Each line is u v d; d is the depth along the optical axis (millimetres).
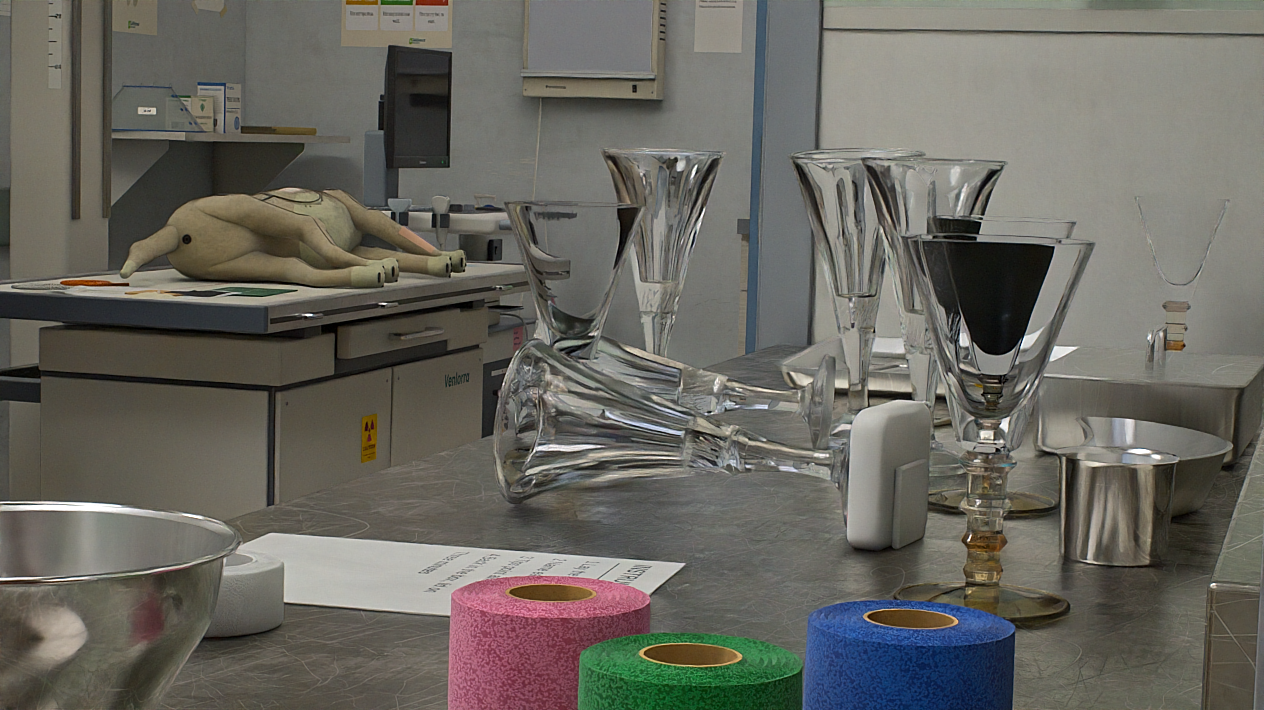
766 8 2358
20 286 3997
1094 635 919
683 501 1230
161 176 6464
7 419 5785
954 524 1180
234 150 6724
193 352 4060
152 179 6416
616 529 1136
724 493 1262
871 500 1088
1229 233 2098
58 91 4582
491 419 5776
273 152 6685
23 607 682
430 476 1293
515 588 727
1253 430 1546
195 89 6624
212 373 4051
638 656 637
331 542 1071
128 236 6308
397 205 5597
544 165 6642
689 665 626
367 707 771
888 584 1013
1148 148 2114
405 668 828
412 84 5793
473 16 6673
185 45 6553
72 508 812
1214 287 2106
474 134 6702
